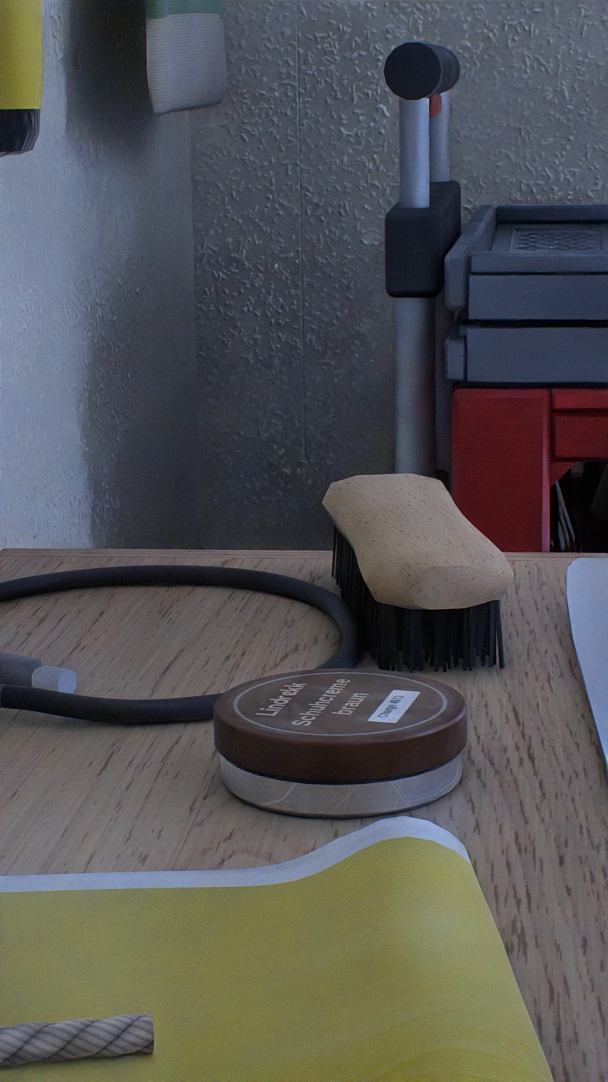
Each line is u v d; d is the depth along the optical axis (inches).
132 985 19.28
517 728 27.06
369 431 63.18
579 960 20.03
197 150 61.89
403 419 47.34
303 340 62.79
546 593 33.93
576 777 25.16
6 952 19.93
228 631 31.98
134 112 53.35
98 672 29.92
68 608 33.52
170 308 58.80
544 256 44.11
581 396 44.62
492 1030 17.43
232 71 61.27
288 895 21.12
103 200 49.63
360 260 62.08
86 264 47.81
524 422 44.87
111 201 50.56
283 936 20.20
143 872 21.84
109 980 19.38
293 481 63.78
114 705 27.36
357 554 30.80
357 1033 17.57
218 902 21.04
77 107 46.76
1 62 28.15
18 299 41.58
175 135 59.39
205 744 26.64
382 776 23.73
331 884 21.03
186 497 61.73
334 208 61.82
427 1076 16.60
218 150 61.82
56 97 44.71
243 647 31.08
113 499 51.07
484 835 23.32
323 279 62.32
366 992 18.34
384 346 62.56
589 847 22.91
